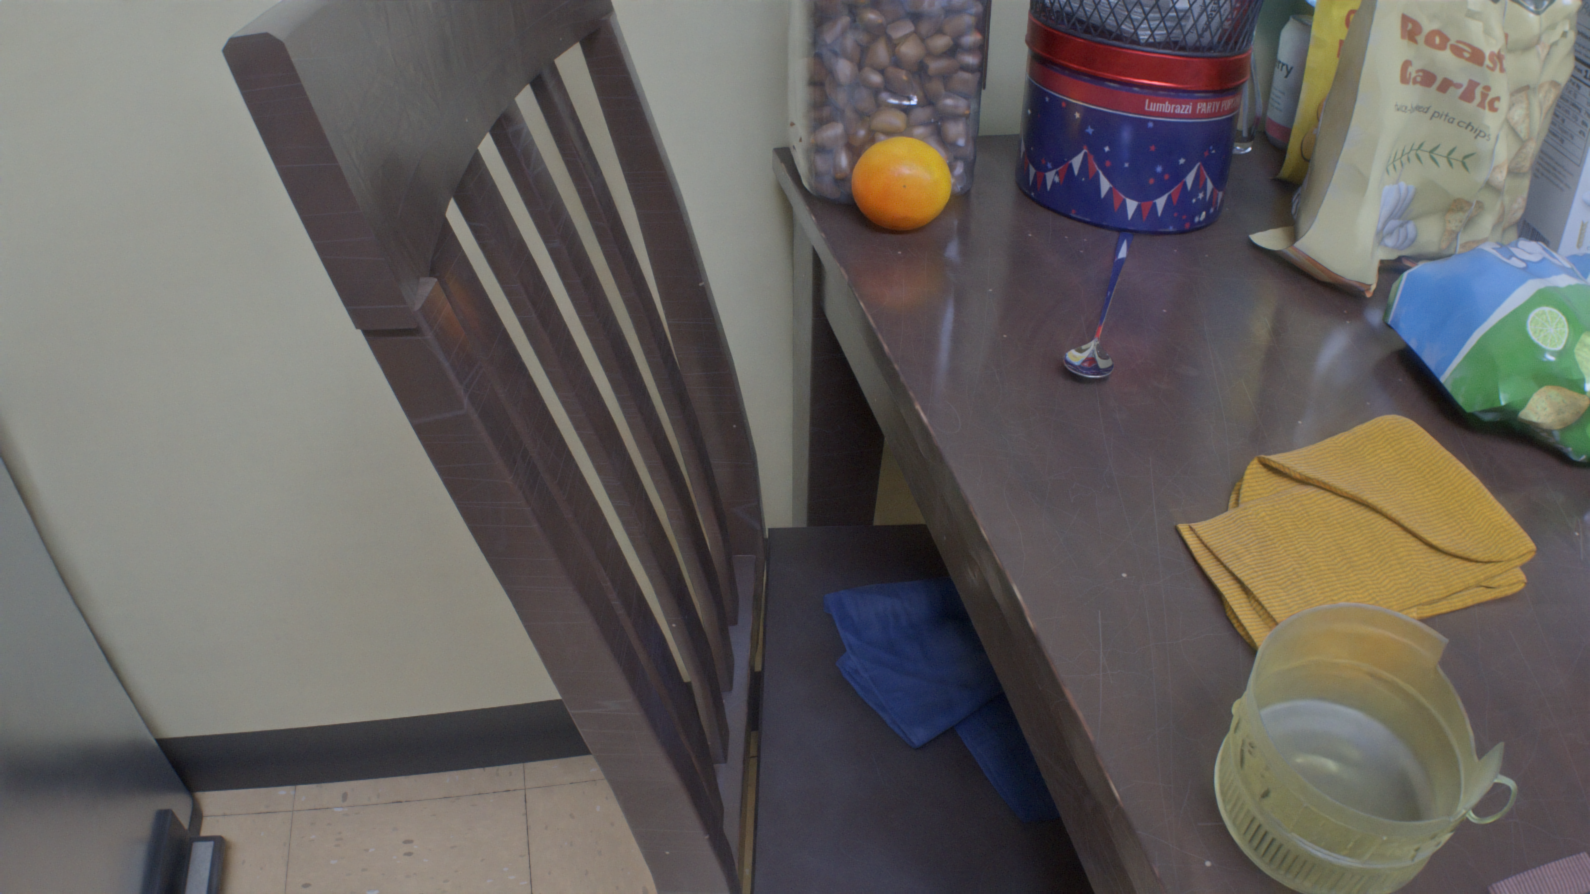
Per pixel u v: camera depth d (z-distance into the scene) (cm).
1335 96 61.0
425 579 107.0
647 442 66.2
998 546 45.4
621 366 63.2
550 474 48.9
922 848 66.2
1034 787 69.4
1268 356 58.0
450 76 46.4
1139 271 66.3
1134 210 69.8
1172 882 31.7
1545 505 46.5
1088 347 58.1
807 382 88.9
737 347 98.0
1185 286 64.8
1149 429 52.2
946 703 74.0
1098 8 66.2
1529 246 55.3
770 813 69.1
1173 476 49.1
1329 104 62.1
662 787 51.0
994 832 66.9
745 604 87.6
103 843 89.0
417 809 119.7
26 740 78.7
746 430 85.3
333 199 31.4
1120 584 43.3
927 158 67.0
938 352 58.2
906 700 75.6
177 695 110.1
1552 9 54.6
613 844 116.8
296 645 109.0
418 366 35.6
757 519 90.1
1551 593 41.3
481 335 44.8
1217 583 42.4
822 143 71.2
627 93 68.9
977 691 74.2
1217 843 32.8
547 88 60.3
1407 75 55.7
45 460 88.6
